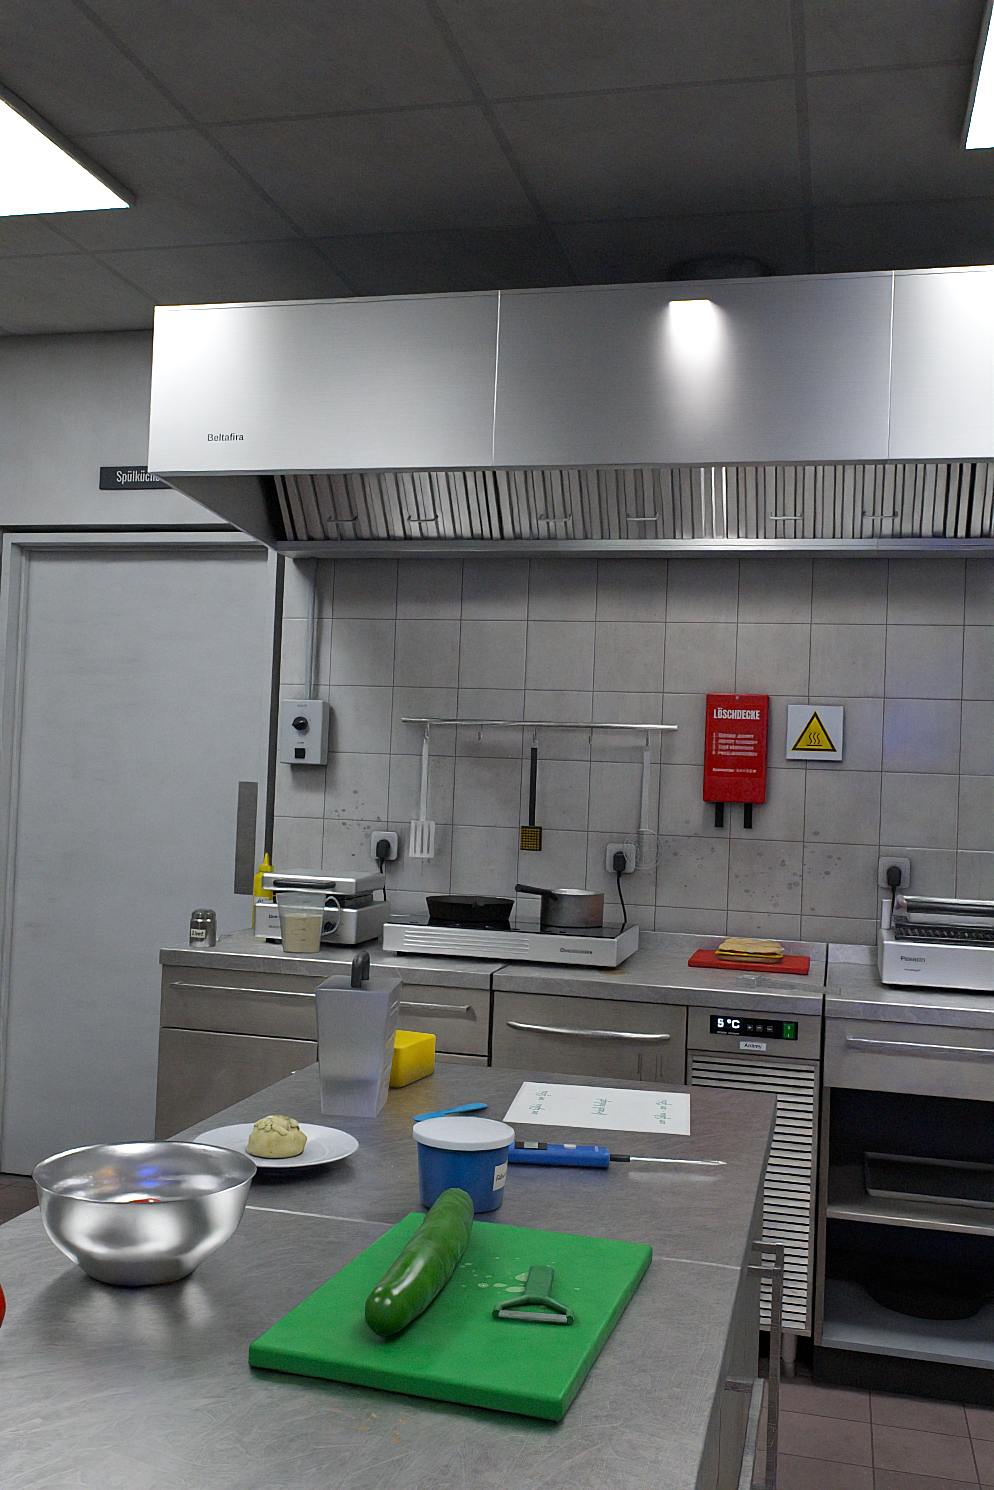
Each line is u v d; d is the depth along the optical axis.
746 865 3.855
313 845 4.170
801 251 3.516
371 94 2.791
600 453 3.066
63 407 4.427
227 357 3.294
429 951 3.499
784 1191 3.141
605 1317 1.154
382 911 3.828
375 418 3.198
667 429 3.031
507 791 4.029
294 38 2.590
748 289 2.998
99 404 4.396
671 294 3.039
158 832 4.399
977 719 3.719
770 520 3.710
